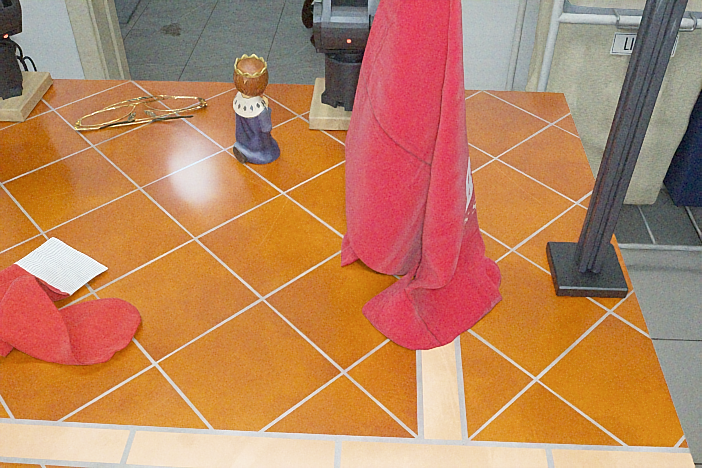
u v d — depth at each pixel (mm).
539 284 606
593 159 1590
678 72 1432
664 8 445
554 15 1332
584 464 474
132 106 825
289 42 2786
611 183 538
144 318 572
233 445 484
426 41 451
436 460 477
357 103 527
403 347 552
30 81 835
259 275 611
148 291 596
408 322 544
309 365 537
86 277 601
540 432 494
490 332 564
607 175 533
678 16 448
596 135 1543
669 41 459
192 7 3042
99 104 828
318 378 528
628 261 1834
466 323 566
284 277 610
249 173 725
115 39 1926
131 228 658
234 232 654
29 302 538
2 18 738
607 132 1539
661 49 464
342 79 762
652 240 1729
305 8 2687
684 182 1623
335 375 530
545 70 1407
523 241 648
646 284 1770
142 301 587
